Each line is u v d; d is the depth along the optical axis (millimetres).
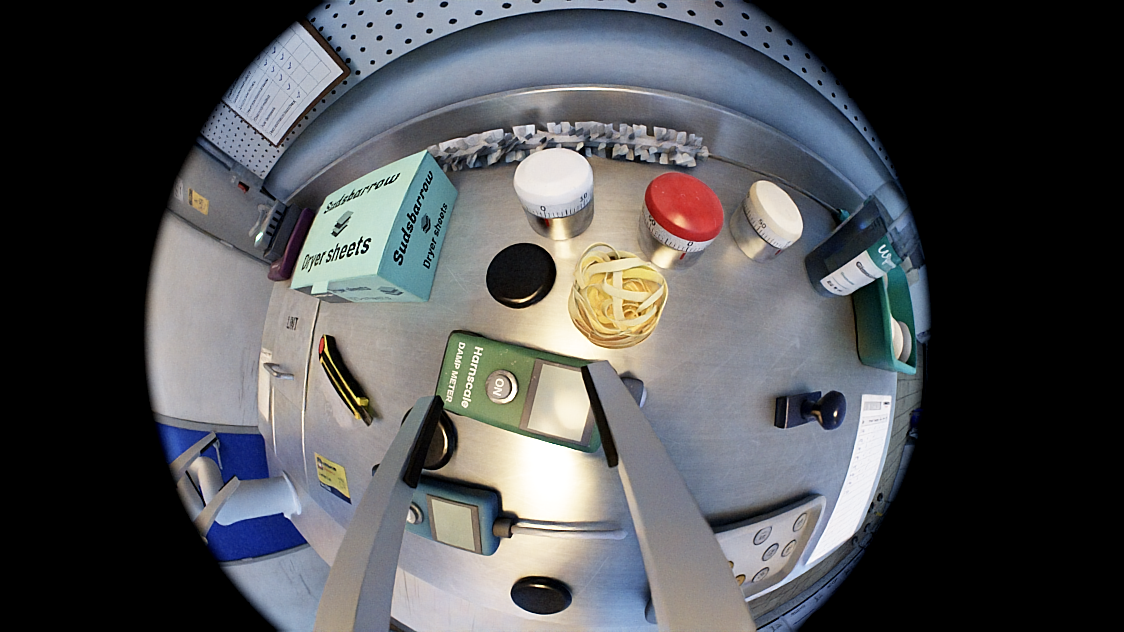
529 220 200
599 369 67
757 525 105
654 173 206
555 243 211
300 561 572
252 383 679
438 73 152
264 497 213
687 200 131
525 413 161
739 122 129
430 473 193
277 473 341
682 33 67
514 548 165
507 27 100
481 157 256
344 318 252
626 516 155
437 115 198
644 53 110
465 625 194
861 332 103
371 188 187
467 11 67
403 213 172
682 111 152
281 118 97
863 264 62
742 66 67
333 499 211
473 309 214
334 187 302
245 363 638
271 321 325
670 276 185
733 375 159
